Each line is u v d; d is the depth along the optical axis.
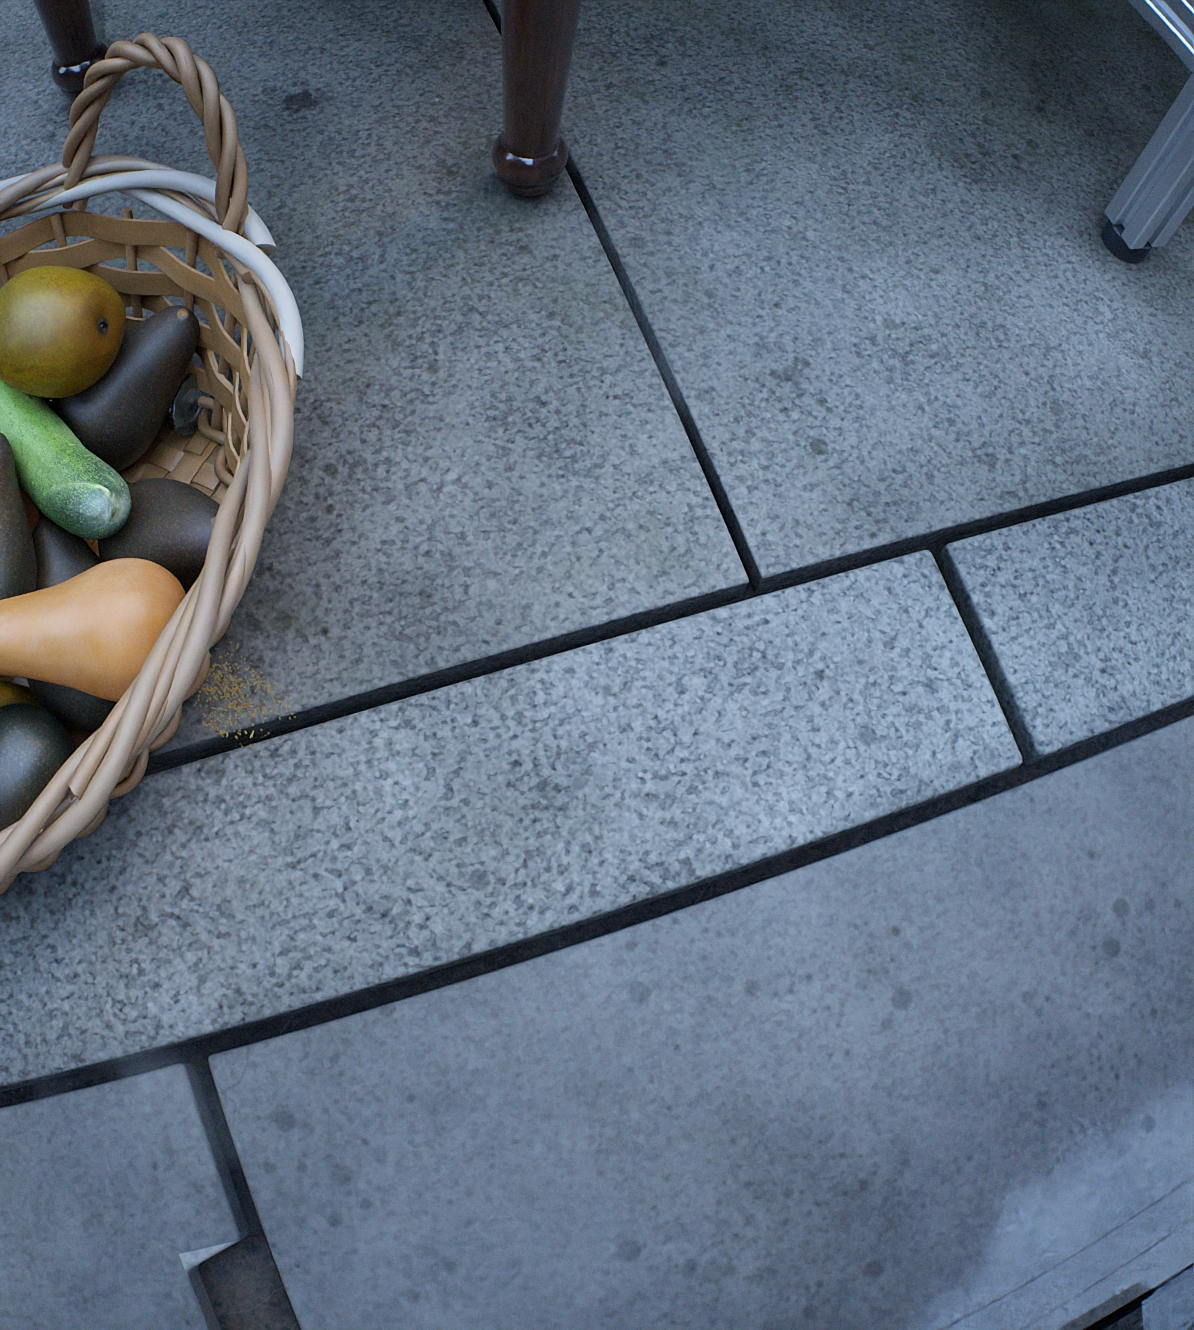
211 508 0.507
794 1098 0.537
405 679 0.588
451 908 0.552
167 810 0.552
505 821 0.569
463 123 0.721
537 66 0.577
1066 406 0.691
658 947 0.556
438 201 0.694
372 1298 0.485
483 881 0.558
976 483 0.663
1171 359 0.720
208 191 0.498
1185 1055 0.561
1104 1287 0.514
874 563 0.662
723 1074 0.538
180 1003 0.522
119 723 0.410
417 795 0.568
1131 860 0.595
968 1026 0.557
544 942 0.573
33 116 0.701
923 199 0.740
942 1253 0.516
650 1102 0.531
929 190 0.744
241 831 0.553
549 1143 0.520
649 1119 0.528
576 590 0.613
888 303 0.702
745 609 0.619
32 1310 0.459
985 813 0.595
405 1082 0.522
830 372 0.677
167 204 0.509
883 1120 0.537
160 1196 0.489
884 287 0.706
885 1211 0.522
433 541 0.614
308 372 0.642
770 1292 0.504
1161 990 0.572
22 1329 0.454
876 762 0.598
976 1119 0.541
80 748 0.413
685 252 0.698
